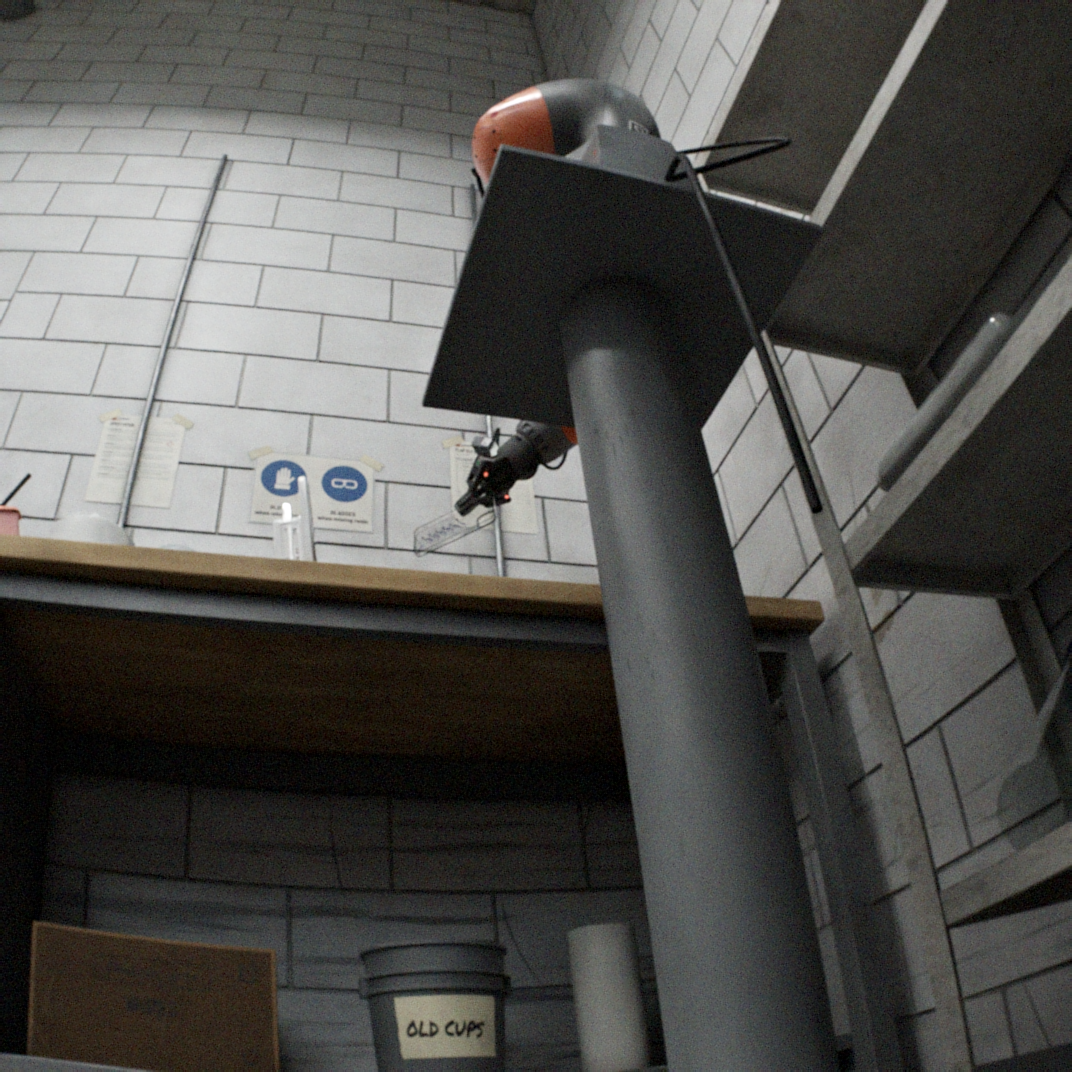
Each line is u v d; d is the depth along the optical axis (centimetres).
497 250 82.3
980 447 85.9
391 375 243.0
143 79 305.9
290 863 162.1
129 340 224.8
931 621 125.1
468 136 331.5
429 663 145.0
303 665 142.1
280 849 163.1
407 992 117.5
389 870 167.8
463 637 130.1
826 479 155.6
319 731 163.0
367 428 229.7
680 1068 49.7
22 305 221.4
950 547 101.1
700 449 75.8
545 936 167.7
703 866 54.6
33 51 304.0
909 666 129.1
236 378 227.4
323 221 275.5
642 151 87.0
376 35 372.1
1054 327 67.8
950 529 97.9
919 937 117.1
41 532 185.2
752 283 88.0
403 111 331.5
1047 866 63.3
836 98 133.6
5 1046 108.7
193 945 110.2
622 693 65.6
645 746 61.4
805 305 121.0
